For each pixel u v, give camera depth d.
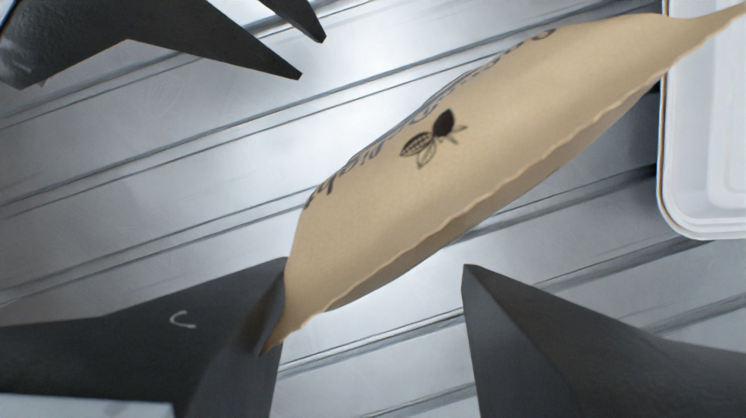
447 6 0.307
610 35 0.077
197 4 0.114
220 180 0.319
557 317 0.067
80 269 0.338
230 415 0.056
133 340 0.052
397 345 0.338
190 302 0.067
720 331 0.341
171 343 0.052
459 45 0.310
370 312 0.334
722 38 0.252
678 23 0.070
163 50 0.307
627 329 0.063
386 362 0.339
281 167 0.319
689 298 0.337
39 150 0.314
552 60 0.080
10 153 0.314
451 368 0.341
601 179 0.324
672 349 0.056
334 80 0.312
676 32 0.068
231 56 0.124
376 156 0.092
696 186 0.269
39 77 0.102
